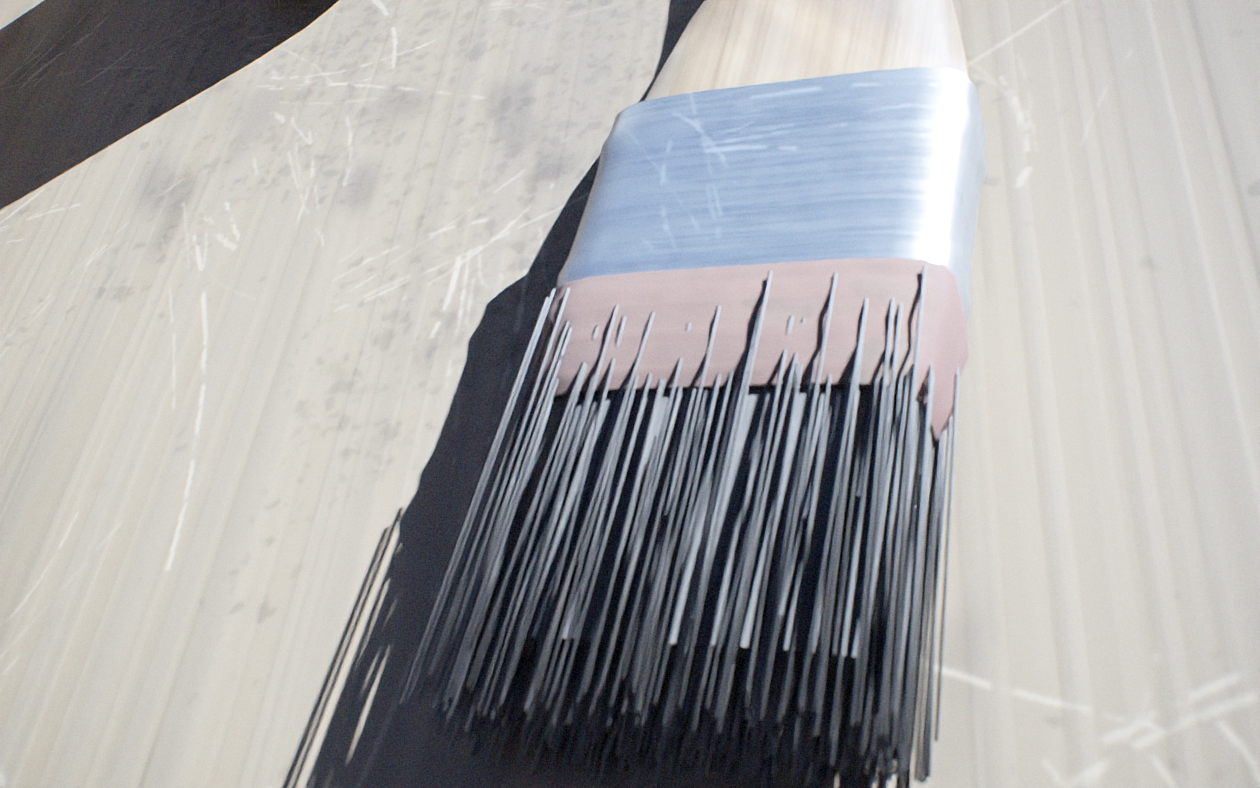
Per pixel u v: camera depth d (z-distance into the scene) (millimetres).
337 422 194
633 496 145
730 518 142
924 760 131
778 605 130
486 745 147
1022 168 177
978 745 132
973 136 168
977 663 137
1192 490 141
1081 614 137
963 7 202
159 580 187
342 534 180
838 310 151
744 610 135
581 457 151
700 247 164
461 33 247
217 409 205
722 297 157
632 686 131
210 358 213
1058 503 145
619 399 154
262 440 197
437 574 170
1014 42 193
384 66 249
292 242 225
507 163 217
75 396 220
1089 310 160
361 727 159
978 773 131
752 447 146
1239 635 130
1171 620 133
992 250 170
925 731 131
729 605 136
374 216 221
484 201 213
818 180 164
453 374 191
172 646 178
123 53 290
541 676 137
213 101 263
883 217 157
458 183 219
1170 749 126
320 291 214
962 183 162
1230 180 164
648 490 144
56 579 194
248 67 267
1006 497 148
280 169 240
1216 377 148
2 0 330
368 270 213
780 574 134
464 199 216
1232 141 168
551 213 206
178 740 168
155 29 291
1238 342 150
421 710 158
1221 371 148
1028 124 182
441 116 232
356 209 224
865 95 170
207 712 169
